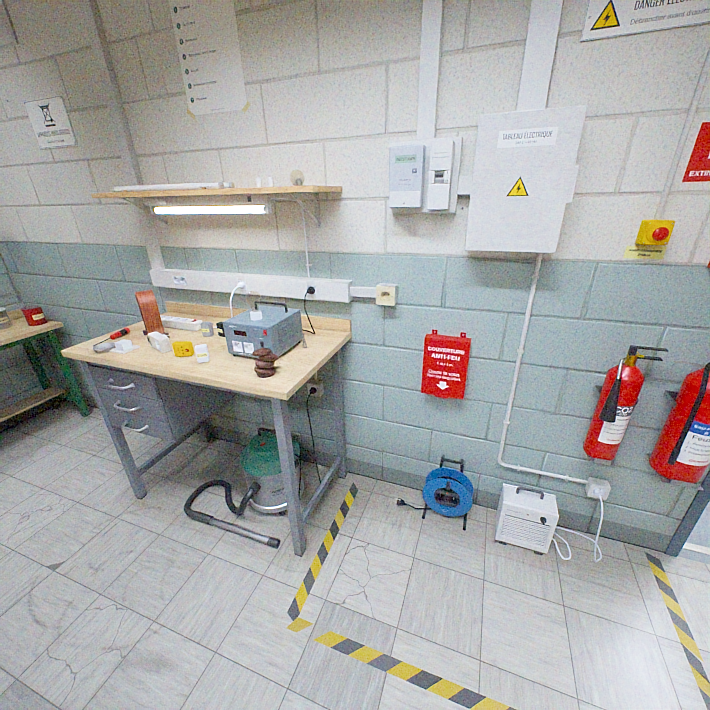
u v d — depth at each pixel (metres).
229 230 1.664
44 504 1.895
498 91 1.106
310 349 1.471
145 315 1.544
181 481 2.025
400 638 1.286
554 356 1.379
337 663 1.222
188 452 2.255
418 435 1.773
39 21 1.561
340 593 1.436
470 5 1.049
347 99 1.263
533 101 1.048
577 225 1.177
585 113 0.968
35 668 1.229
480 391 1.553
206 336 1.634
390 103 1.221
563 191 1.057
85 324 2.367
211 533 1.707
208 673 1.205
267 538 1.636
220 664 1.227
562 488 1.609
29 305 2.505
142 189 1.480
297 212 1.507
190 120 1.504
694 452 1.191
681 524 1.474
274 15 1.235
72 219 1.999
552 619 1.332
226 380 1.239
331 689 1.158
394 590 1.442
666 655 1.221
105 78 1.524
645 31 0.943
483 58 1.086
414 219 1.352
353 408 1.848
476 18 1.053
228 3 1.267
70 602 1.428
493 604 1.385
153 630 1.329
